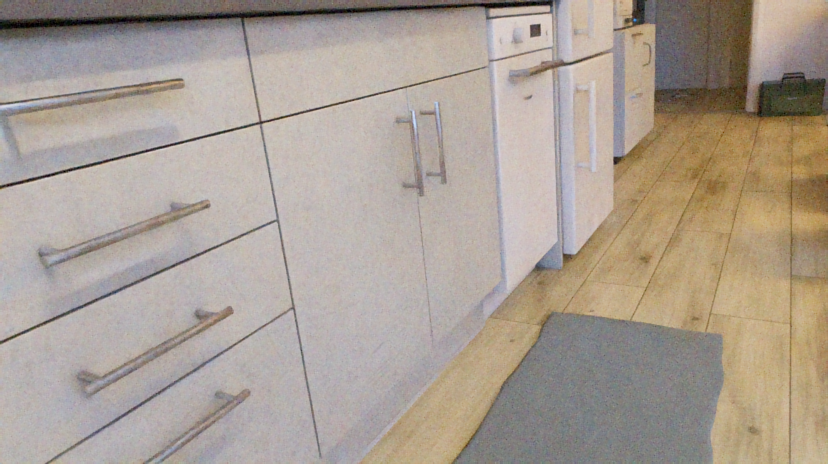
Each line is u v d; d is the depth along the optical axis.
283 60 0.891
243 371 0.867
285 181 0.913
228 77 0.805
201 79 0.768
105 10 0.613
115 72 0.669
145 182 0.711
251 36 0.835
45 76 0.606
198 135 0.771
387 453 1.269
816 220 2.298
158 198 0.727
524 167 1.735
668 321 1.679
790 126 3.941
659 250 2.171
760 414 1.269
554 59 1.879
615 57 3.242
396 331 1.220
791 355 1.463
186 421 0.787
